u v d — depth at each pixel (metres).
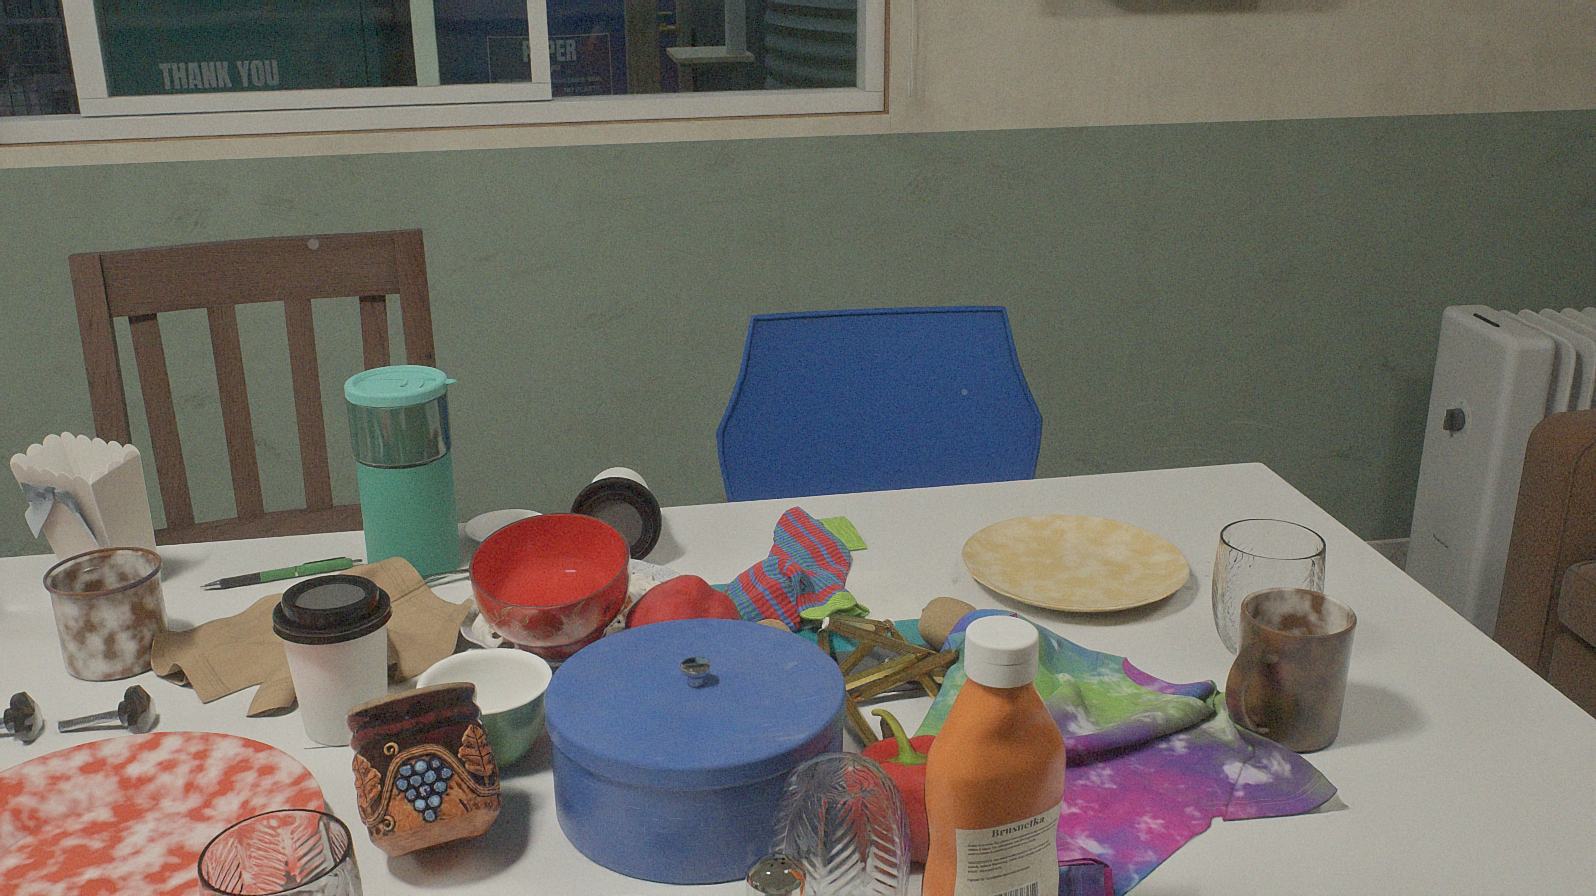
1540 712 1.133
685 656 1.043
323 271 1.853
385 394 1.292
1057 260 2.662
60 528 1.315
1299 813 1.012
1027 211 2.620
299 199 2.401
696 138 2.478
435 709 0.946
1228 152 2.648
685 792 0.923
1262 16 2.574
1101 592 1.317
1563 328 2.522
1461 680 1.179
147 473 2.509
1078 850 0.943
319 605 1.082
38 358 2.414
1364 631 1.257
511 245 2.485
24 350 2.406
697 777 0.918
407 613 1.294
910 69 2.500
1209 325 2.757
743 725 0.958
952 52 2.502
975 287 2.652
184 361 2.457
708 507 1.520
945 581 1.355
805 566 1.374
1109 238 2.664
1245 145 2.649
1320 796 1.015
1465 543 2.586
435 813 0.924
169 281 1.802
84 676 1.194
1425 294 2.813
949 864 0.849
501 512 1.470
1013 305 2.676
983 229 2.618
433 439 1.322
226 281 1.827
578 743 0.943
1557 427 2.137
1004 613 1.186
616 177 2.477
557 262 2.508
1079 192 2.625
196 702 1.165
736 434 1.942
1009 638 0.816
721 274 2.564
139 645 1.199
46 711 1.154
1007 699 0.819
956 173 2.575
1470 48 2.660
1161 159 2.630
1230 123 2.630
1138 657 1.220
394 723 0.937
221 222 2.392
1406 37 2.632
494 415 2.580
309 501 1.917
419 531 1.341
